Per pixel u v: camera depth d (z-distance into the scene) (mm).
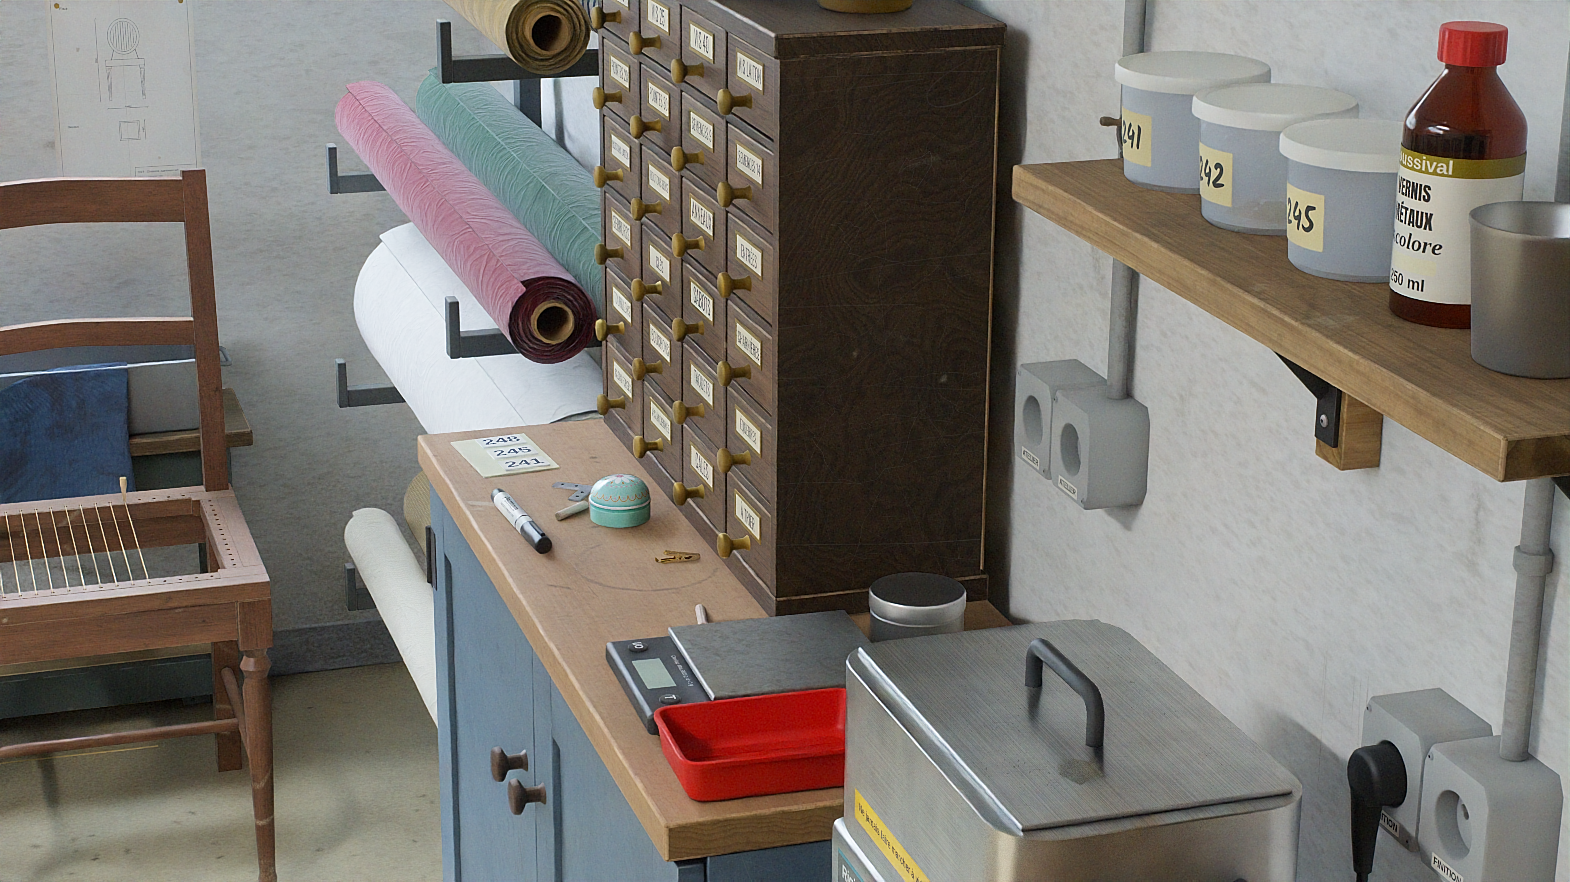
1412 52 1647
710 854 1937
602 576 2368
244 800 3996
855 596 2281
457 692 2740
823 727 2058
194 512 3871
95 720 4257
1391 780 1636
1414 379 1291
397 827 3918
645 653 2151
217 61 4109
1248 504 1905
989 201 2210
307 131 4182
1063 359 2188
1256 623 1910
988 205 2211
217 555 3697
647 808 1961
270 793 3678
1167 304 1999
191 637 3571
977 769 1567
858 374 2221
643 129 2459
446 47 2884
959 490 2281
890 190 2180
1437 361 1319
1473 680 1646
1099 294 2111
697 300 2402
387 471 4387
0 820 3929
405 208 3381
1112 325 2047
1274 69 1813
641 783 1981
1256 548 1899
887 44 2142
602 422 2771
